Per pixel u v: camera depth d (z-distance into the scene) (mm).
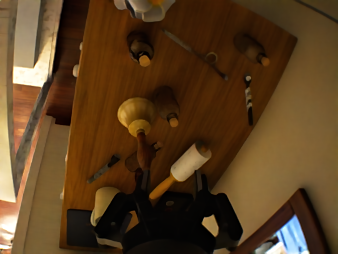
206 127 553
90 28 401
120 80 474
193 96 497
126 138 574
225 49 421
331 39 282
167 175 665
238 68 447
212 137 575
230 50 421
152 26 399
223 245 187
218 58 435
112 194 668
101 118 535
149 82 477
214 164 641
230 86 477
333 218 264
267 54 418
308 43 353
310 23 335
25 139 956
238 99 499
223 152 610
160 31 405
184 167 572
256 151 537
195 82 474
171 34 402
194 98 500
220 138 577
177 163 592
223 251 589
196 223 204
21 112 1605
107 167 614
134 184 688
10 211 2452
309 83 363
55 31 1114
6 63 454
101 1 368
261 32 387
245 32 392
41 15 1002
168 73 462
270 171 474
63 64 1384
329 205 282
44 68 1239
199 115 530
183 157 575
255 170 531
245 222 529
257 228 478
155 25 397
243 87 477
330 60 295
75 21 1210
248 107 490
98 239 216
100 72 461
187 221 198
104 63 449
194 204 218
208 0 357
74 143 582
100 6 374
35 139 1769
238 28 388
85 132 560
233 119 537
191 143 587
